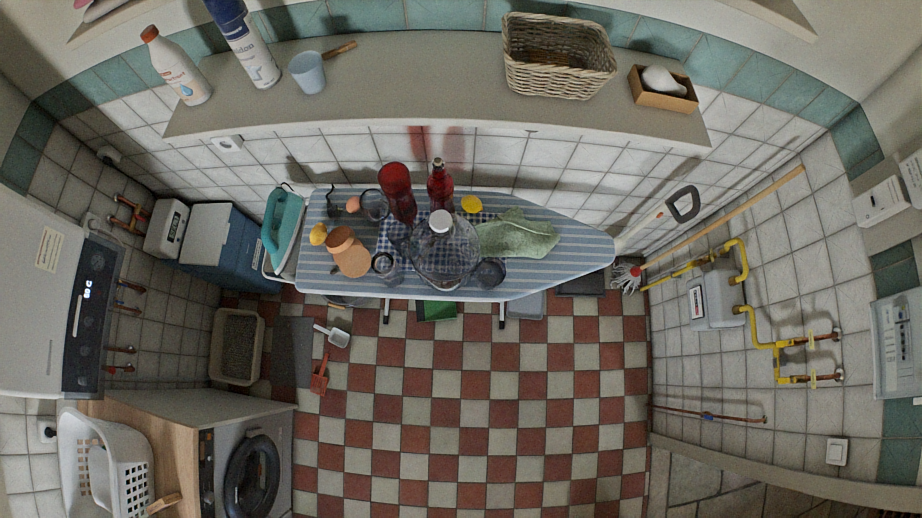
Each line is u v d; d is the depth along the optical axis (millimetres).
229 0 379
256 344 1691
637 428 1672
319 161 1101
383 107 549
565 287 1858
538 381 1760
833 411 603
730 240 1090
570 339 1824
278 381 1735
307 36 611
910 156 348
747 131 780
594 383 1752
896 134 410
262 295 1882
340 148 1029
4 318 364
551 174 1142
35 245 475
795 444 719
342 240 1006
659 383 1671
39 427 555
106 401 842
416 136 971
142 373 1190
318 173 1176
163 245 1193
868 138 514
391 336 1826
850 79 469
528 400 1731
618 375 1763
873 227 521
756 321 1020
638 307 1875
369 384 1750
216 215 1343
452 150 1037
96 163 915
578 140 947
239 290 1832
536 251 1026
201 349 1660
